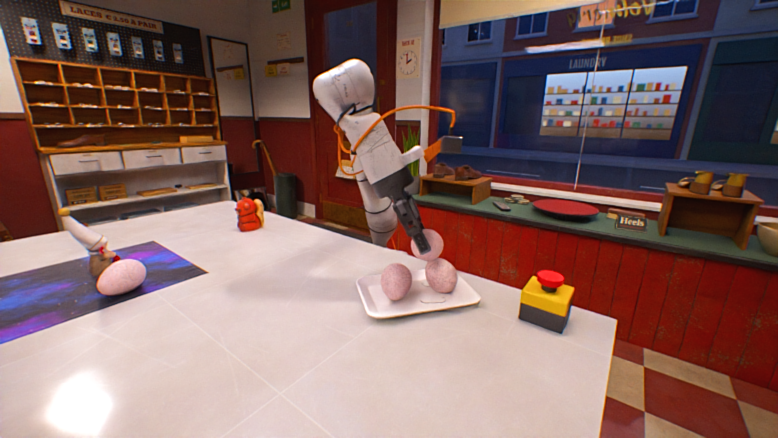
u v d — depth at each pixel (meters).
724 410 1.302
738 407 1.318
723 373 1.484
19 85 2.265
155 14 2.902
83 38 2.543
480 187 2.144
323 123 3.248
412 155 0.547
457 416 0.375
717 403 1.333
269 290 0.636
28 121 2.353
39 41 2.329
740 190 1.415
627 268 1.611
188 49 3.147
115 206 2.871
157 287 0.640
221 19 3.337
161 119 3.041
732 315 1.424
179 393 0.400
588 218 1.863
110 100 2.734
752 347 1.409
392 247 2.467
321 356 0.464
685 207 1.617
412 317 0.558
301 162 3.564
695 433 1.204
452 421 0.369
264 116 3.776
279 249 0.831
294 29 3.208
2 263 0.734
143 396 0.396
